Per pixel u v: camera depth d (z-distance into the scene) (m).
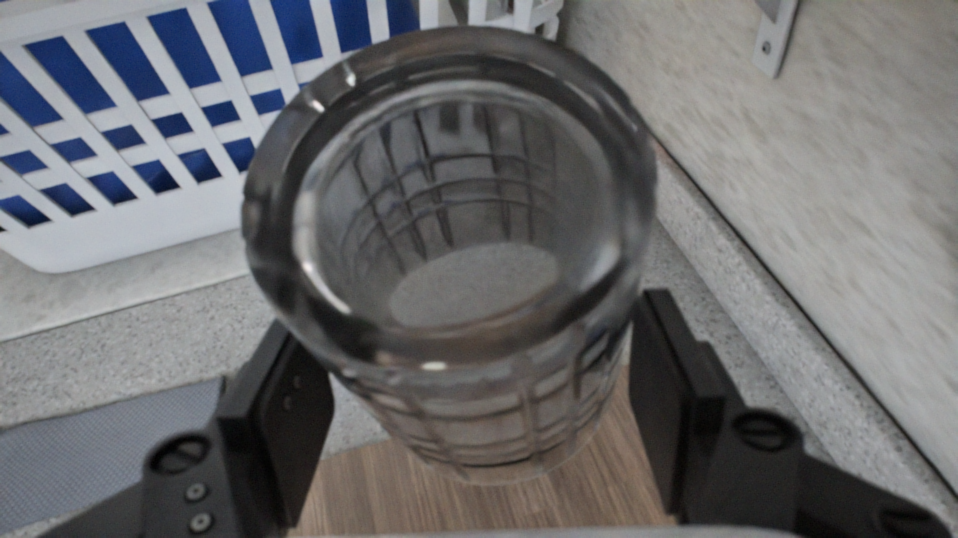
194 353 0.385
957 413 0.235
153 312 0.412
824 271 0.290
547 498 0.300
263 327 0.394
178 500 0.089
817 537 0.088
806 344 0.299
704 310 0.372
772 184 0.311
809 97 0.268
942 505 0.241
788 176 0.297
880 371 0.271
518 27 0.387
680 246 0.403
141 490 0.099
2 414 0.366
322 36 0.351
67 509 0.319
